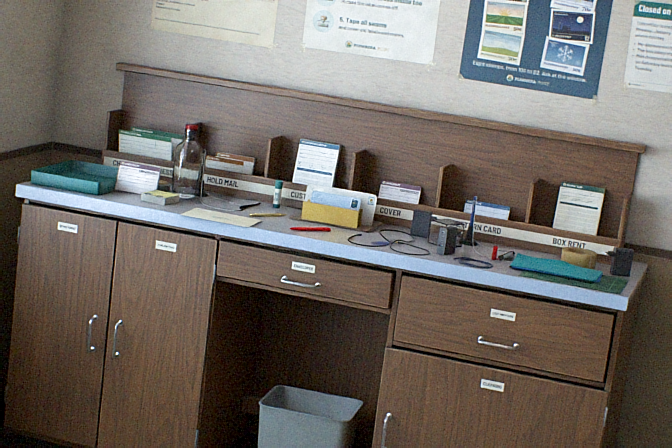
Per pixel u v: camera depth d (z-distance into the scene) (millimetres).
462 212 4969
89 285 4967
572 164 4953
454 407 4653
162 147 5253
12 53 5138
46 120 5458
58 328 5028
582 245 4864
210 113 5310
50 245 4987
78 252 4960
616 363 4530
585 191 4932
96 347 4996
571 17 4888
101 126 5458
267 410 4937
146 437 4994
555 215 4952
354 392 5314
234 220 4791
